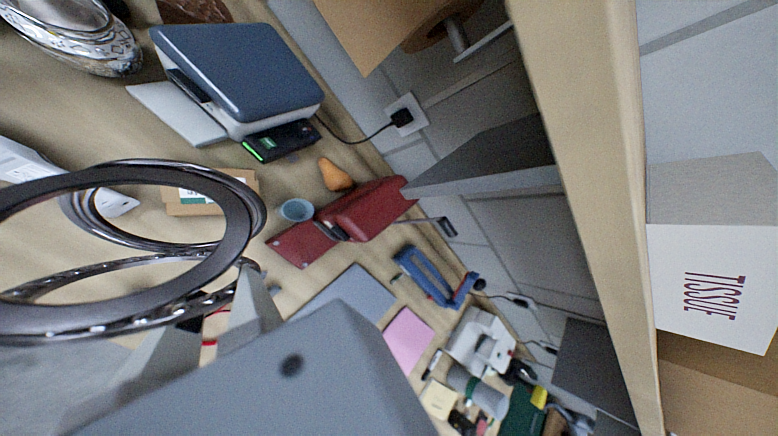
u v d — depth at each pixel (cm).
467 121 37.3
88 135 31.8
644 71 22.4
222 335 8.0
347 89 47.0
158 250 16.1
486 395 70.9
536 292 67.4
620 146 8.5
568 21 6.8
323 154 54.4
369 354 5.9
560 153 9.9
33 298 9.8
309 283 51.1
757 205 13.5
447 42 30.1
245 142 40.2
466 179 17.9
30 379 76.2
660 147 26.2
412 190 23.4
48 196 9.9
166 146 36.9
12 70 28.2
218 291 11.9
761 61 18.5
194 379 6.0
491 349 83.9
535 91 8.7
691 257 15.8
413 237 73.3
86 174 10.7
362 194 44.6
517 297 74.8
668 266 17.3
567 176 10.5
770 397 18.7
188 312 9.9
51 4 27.6
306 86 38.4
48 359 78.5
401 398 5.8
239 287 11.1
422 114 40.1
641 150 15.5
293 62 37.1
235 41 32.0
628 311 15.3
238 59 32.2
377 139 54.1
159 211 36.1
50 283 10.8
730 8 17.6
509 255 60.4
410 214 70.4
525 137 21.2
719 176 16.7
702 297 17.7
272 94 34.9
